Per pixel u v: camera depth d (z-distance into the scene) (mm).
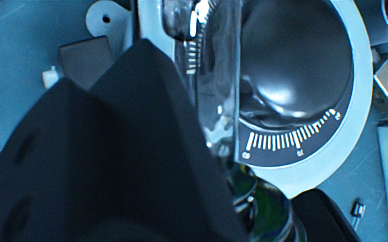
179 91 53
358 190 456
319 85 253
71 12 364
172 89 51
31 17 352
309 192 87
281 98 246
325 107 258
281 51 244
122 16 372
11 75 345
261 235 68
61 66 257
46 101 54
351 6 312
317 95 253
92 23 363
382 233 467
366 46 316
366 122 463
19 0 349
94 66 258
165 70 55
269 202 78
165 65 57
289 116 251
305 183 294
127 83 57
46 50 356
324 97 256
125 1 380
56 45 359
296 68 247
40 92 353
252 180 74
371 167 463
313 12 255
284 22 247
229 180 74
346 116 307
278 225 70
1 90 342
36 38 353
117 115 54
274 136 286
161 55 59
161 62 56
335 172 447
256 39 242
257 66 242
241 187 72
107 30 367
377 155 467
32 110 56
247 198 70
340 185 449
